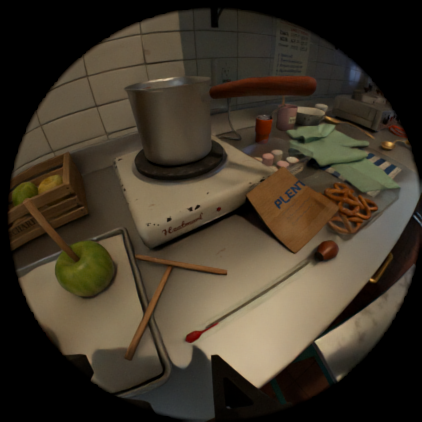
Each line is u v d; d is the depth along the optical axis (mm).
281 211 310
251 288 246
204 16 414
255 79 217
